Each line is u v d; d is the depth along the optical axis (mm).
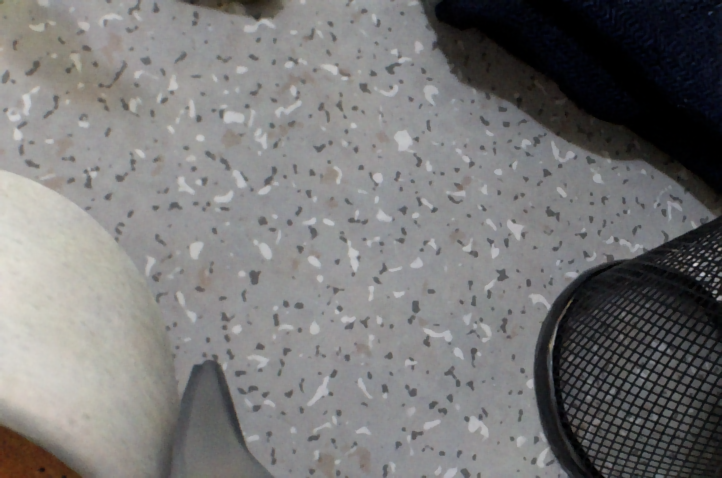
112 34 342
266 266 354
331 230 368
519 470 386
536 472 389
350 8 389
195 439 114
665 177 448
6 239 124
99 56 338
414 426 369
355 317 366
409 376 372
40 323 117
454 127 402
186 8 357
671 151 437
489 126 410
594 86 405
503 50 420
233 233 350
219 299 343
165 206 340
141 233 334
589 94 406
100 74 337
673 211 447
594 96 407
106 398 118
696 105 414
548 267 410
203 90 354
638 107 418
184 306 337
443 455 372
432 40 405
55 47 331
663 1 407
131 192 335
